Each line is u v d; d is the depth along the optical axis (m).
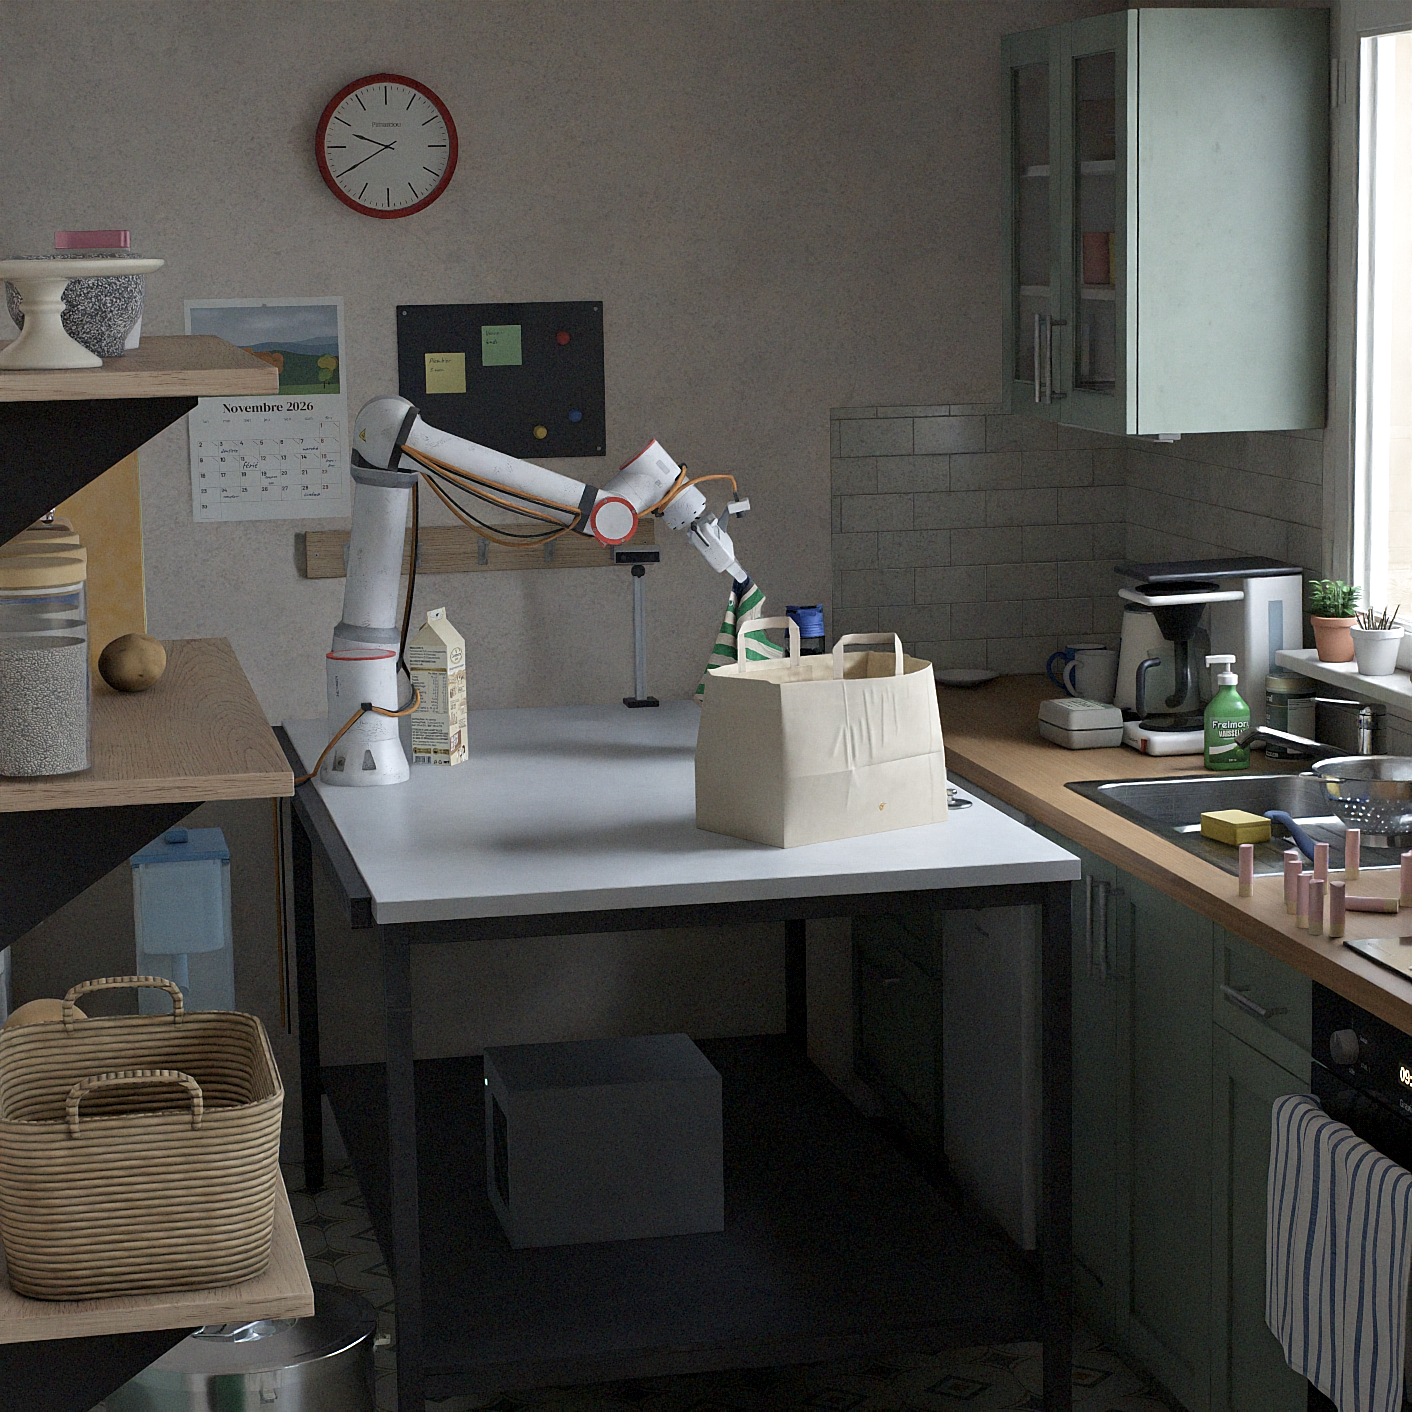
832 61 6.090
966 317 6.220
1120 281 5.247
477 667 6.117
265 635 6.022
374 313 5.976
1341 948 3.928
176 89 5.840
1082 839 4.786
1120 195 5.226
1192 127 5.200
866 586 6.252
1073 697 6.028
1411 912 4.123
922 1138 5.889
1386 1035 3.730
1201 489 5.921
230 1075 3.030
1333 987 3.864
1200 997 4.405
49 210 5.824
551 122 5.994
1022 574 6.316
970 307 6.219
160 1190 2.698
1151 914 4.588
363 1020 6.171
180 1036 3.030
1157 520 6.164
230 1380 4.028
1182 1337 4.569
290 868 6.097
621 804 4.980
